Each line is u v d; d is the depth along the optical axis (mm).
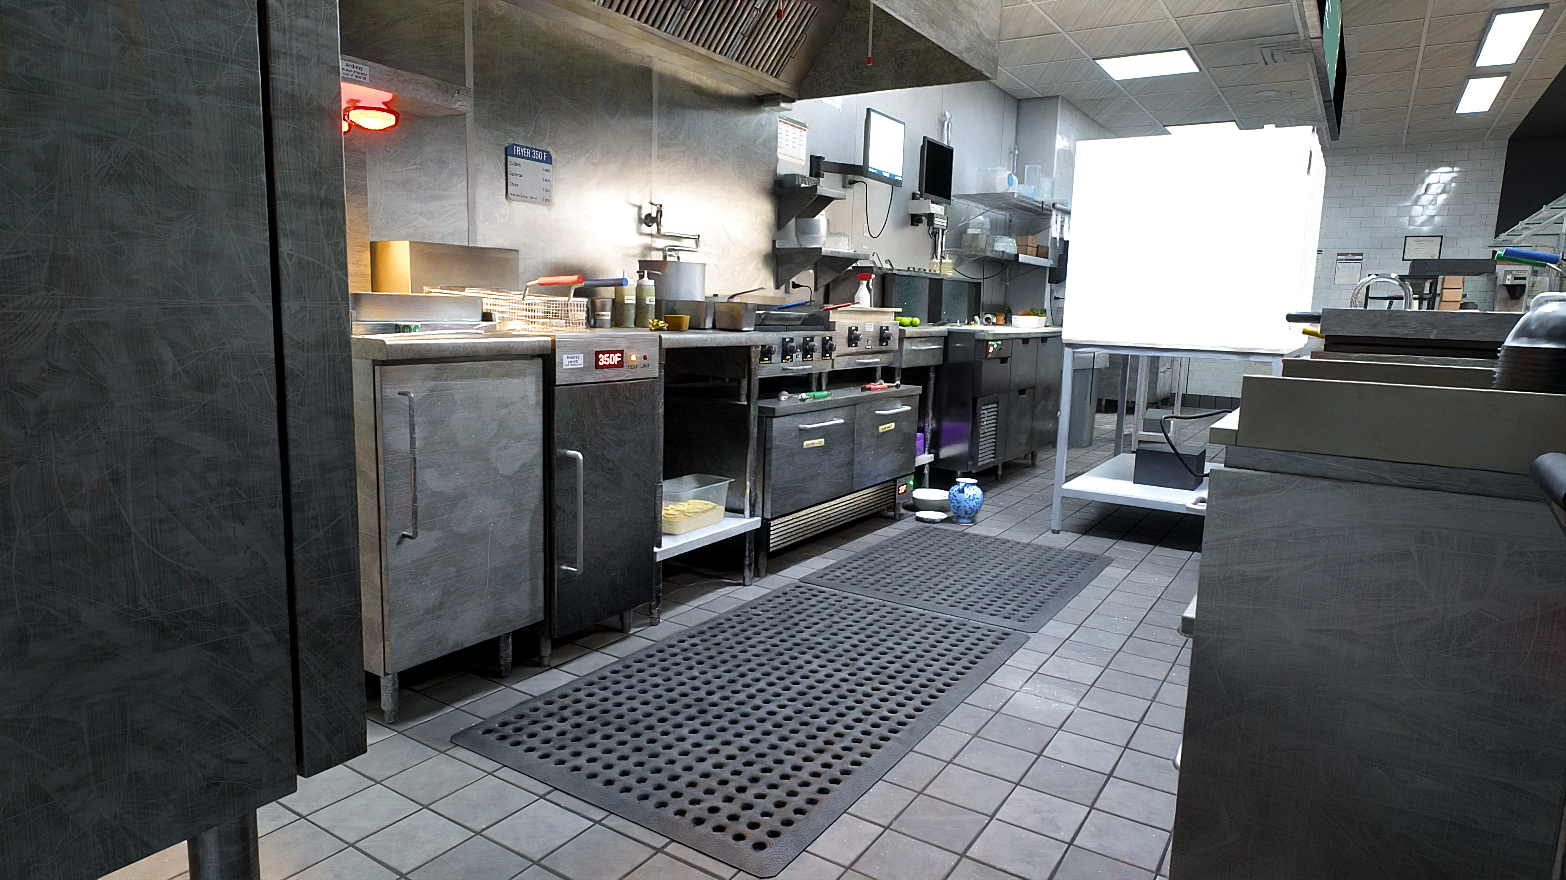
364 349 1946
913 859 1680
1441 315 1663
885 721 2206
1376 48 5782
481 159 3116
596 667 2507
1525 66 6076
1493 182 8544
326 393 563
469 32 3021
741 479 3323
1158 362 8946
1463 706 955
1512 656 928
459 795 1846
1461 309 7262
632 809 1797
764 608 2994
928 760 2051
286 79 523
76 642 462
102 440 462
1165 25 5454
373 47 2747
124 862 492
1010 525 4314
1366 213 9106
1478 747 952
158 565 490
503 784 1893
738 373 3292
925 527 4185
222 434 511
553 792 1870
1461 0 4876
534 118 3290
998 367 4899
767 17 3981
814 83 4436
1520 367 998
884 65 4228
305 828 1718
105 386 461
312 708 577
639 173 3782
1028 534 4152
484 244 3164
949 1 3475
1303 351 9532
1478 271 7315
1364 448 1001
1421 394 968
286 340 539
